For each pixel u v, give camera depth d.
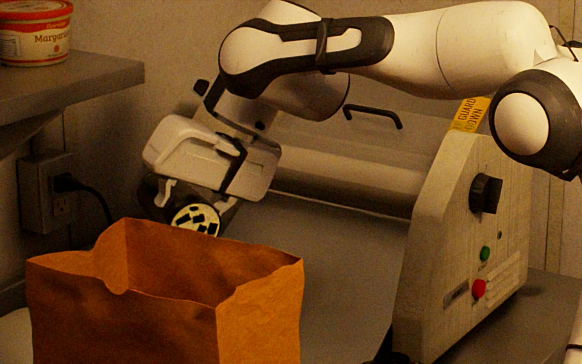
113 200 2.042
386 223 1.916
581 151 1.255
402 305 1.773
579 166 1.262
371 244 1.894
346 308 1.822
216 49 2.232
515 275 2.049
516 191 2.008
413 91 1.404
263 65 1.434
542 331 1.966
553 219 2.256
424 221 1.776
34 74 1.565
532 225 2.283
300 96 1.498
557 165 1.262
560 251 2.268
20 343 1.688
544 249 2.283
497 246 1.971
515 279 2.060
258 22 1.466
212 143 1.568
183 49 2.147
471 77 1.348
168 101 2.132
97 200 2.006
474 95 1.383
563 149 1.246
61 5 1.637
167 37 2.103
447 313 1.833
